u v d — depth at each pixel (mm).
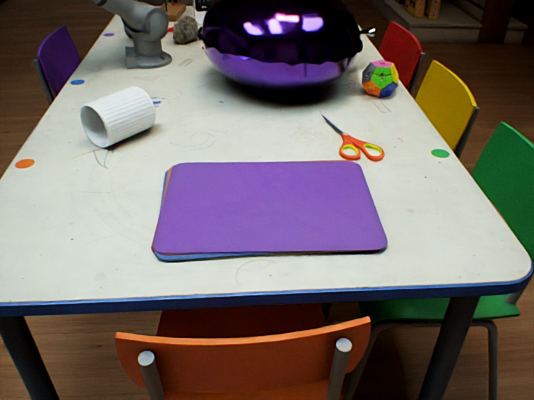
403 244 666
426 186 784
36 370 719
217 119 968
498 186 991
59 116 967
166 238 654
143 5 1123
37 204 727
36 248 647
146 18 1110
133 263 627
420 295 611
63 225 687
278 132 928
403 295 609
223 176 782
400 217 716
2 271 610
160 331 866
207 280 604
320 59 940
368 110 1013
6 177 785
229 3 967
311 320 894
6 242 655
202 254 634
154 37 1140
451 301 716
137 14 1114
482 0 3271
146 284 597
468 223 707
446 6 3670
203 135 913
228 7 958
